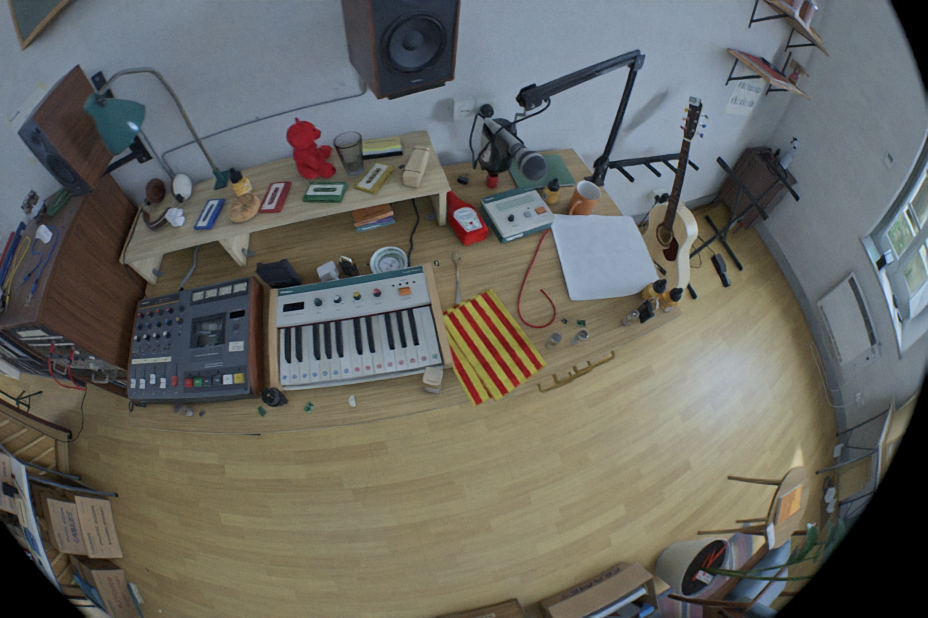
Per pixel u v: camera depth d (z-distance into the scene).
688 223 1.104
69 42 0.325
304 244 0.855
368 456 1.092
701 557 0.423
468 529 0.886
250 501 0.909
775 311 1.283
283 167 0.815
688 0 0.641
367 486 1.010
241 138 0.785
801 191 1.205
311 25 0.606
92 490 0.546
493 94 0.882
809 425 0.696
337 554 0.800
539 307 0.723
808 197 1.143
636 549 0.691
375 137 0.915
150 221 0.716
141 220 0.721
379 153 0.827
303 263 0.816
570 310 0.713
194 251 0.836
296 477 1.012
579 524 0.841
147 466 0.892
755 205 0.945
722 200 1.780
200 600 0.446
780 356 1.086
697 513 0.708
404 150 0.834
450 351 0.616
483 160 0.872
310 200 0.722
